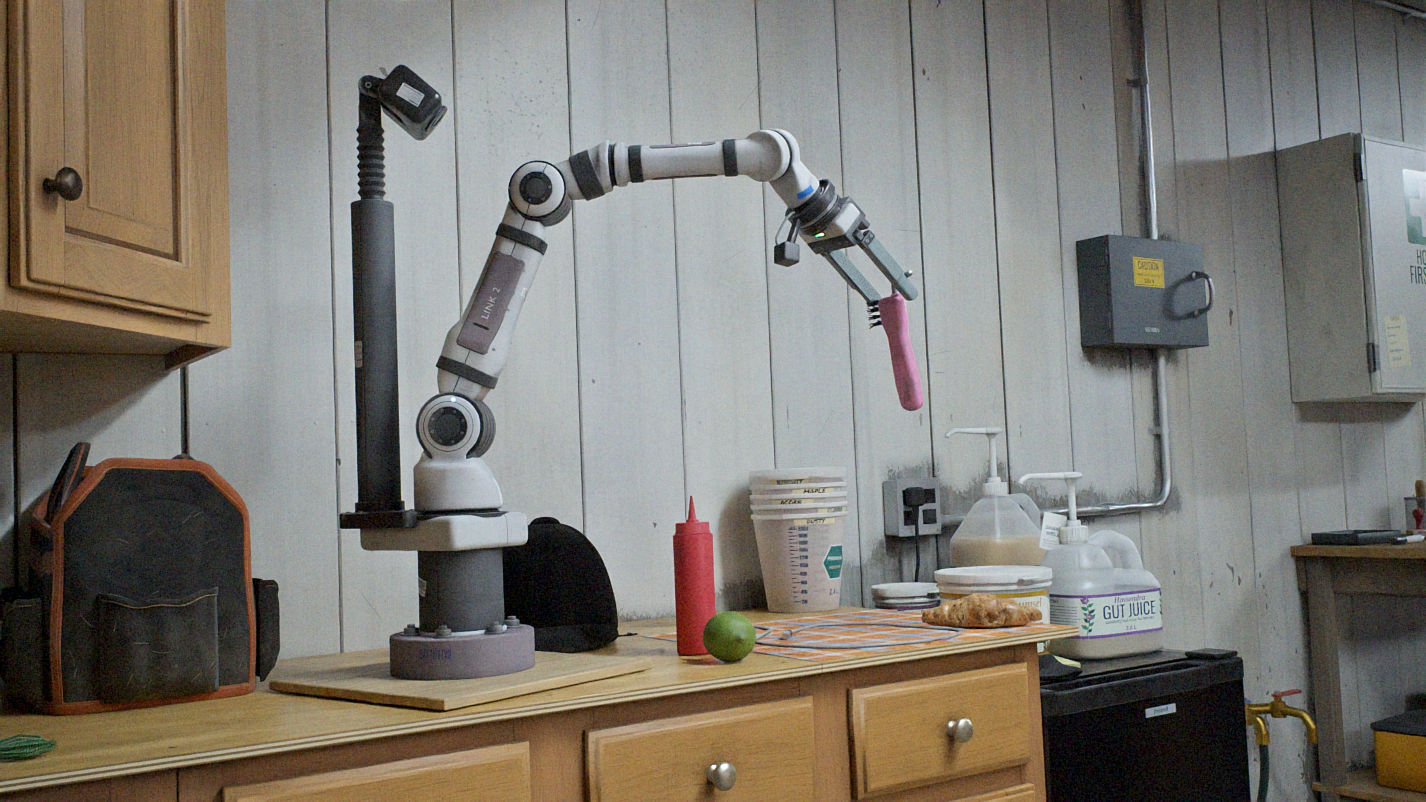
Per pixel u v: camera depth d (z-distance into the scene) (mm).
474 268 2093
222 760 1225
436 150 2072
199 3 1513
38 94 1240
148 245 1413
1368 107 3587
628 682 1524
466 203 2093
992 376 2716
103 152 1332
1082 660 2160
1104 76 2983
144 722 1383
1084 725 1922
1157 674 2024
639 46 2295
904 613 2139
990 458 2457
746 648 1638
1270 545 3199
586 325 2197
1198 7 3196
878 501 2522
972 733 1721
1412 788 3086
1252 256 3244
